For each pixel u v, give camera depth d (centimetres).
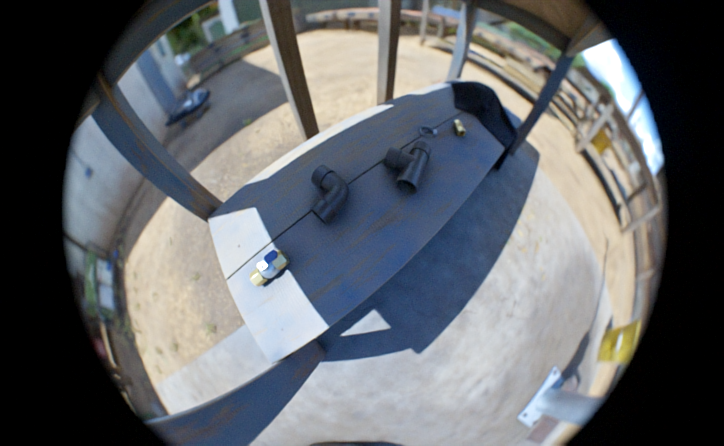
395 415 28.7
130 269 41.0
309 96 46.3
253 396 10.5
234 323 41.1
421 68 113.4
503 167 65.8
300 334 25.7
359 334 41.6
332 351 39.3
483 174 39.7
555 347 28.2
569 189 62.2
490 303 42.7
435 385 32.9
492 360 33.9
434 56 136.5
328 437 23.7
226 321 41.0
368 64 114.8
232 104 101.6
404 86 95.1
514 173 64.5
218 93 124.6
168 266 47.1
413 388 33.2
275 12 18.9
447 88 60.2
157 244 51.4
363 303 45.4
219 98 115.6
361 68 110.4
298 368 23.7
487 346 36.5
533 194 59.6
